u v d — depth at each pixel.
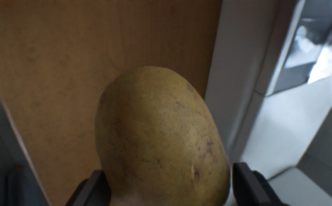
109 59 0.195
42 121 0.197
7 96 0.170
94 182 0.114
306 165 0.697
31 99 0.181
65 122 0.209
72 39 0.171
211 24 0.225
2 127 0.928
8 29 0.146
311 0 0.149
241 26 0.187
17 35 0.151
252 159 0.247
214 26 0.228
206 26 0.223
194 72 0.251
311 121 0.276
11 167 1.056
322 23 0.171
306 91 0.219
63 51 0.173
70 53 0.176
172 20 0.202
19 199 0.869
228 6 0.194
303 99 0.226
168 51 0.219
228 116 0.231
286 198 0.286
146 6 0.184
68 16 0.160
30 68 0.168
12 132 0.962
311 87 0.220
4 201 0.861
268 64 0.174
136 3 0.178
